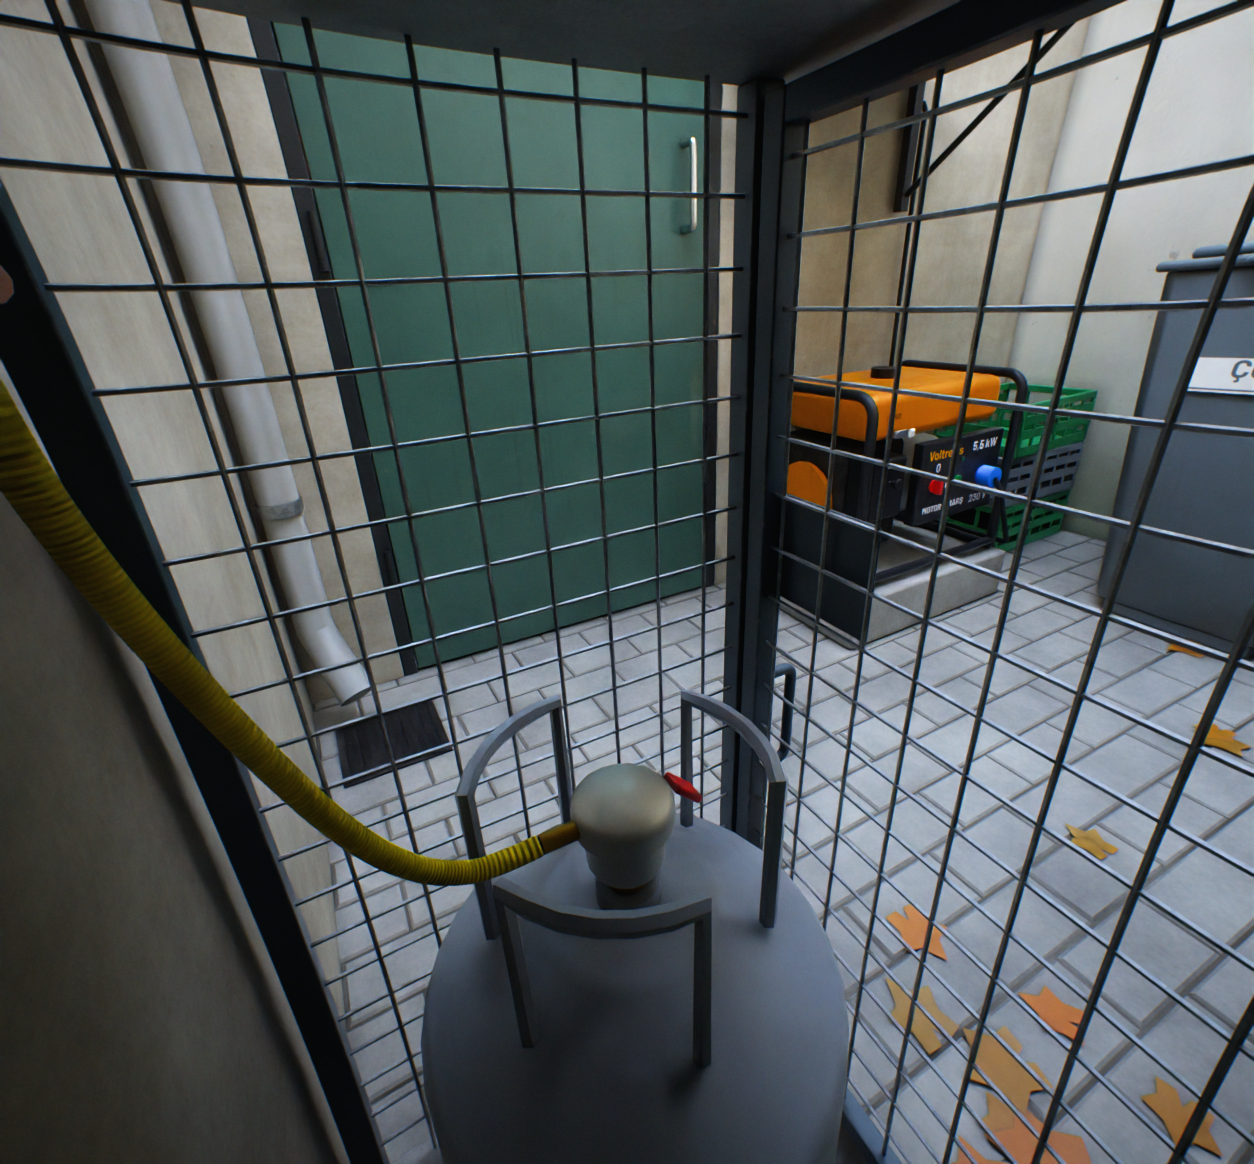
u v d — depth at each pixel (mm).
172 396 769
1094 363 2086
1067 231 2072
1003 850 1037
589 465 1643
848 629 507
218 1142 359
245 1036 437
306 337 1237
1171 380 1472
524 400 1499
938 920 930
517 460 1543
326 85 1127
